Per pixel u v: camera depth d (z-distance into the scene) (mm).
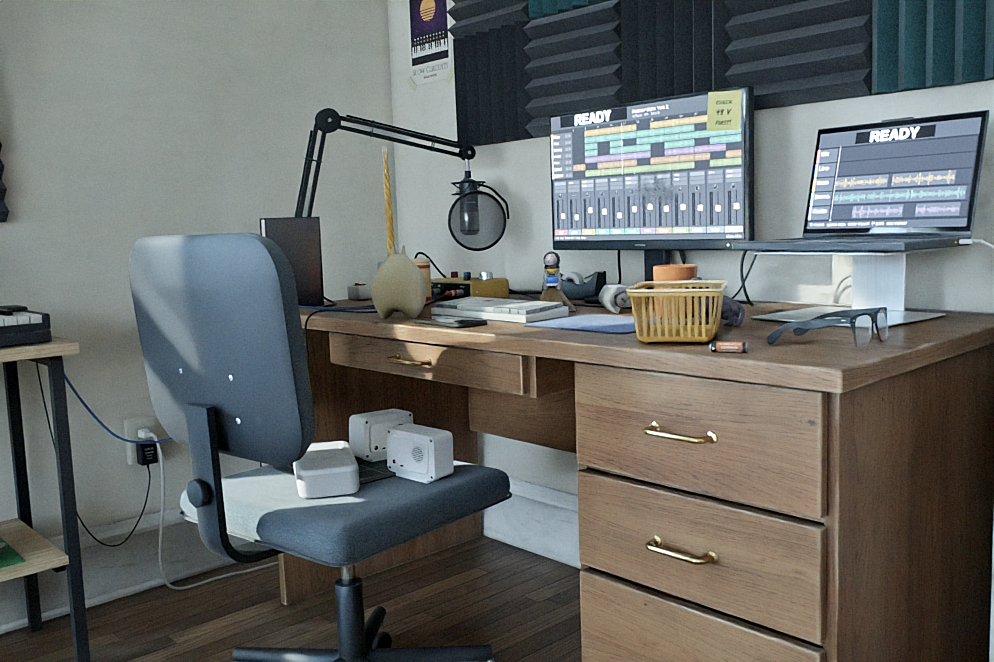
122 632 2111
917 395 1268
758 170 1913
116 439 2301
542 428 2392
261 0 2502
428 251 2767
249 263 1294
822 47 1763
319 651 1720
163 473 2245
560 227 2136
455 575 2384
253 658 1768
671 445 1279
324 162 2671
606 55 2130
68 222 2191
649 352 1271
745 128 1751
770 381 1134
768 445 1164
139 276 1492
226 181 2463
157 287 1460
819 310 1645
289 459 1352
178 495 2423
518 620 2102
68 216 2190
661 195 1912
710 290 1272
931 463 1318
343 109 2705
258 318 1308
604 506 1386
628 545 1358
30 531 2008
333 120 2206
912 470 1272
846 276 1794
